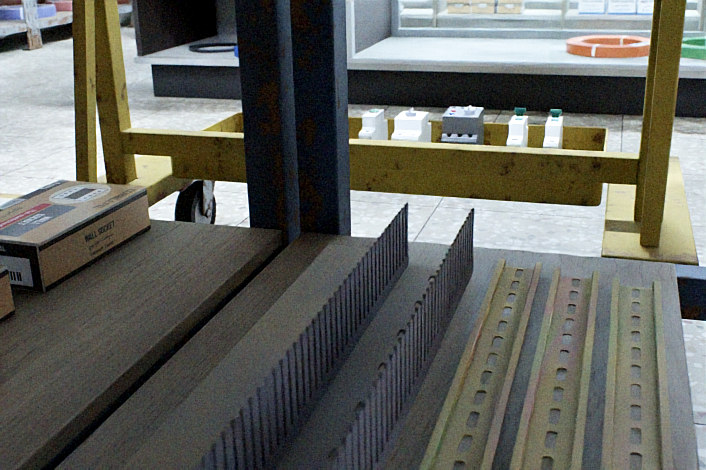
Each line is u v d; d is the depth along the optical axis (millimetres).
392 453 464
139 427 495
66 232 698
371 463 428
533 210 1447
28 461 470
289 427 466
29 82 2793
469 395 517
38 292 683
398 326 606
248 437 411
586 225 1370
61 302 663
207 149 1047
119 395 555
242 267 728
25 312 648
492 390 522
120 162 1088
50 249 681
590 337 571
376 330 600
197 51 2491
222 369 537
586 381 517
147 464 443
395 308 634
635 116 2105
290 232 820
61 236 693
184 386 538
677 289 660
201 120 2182
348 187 812
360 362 557
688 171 1644
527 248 1281
